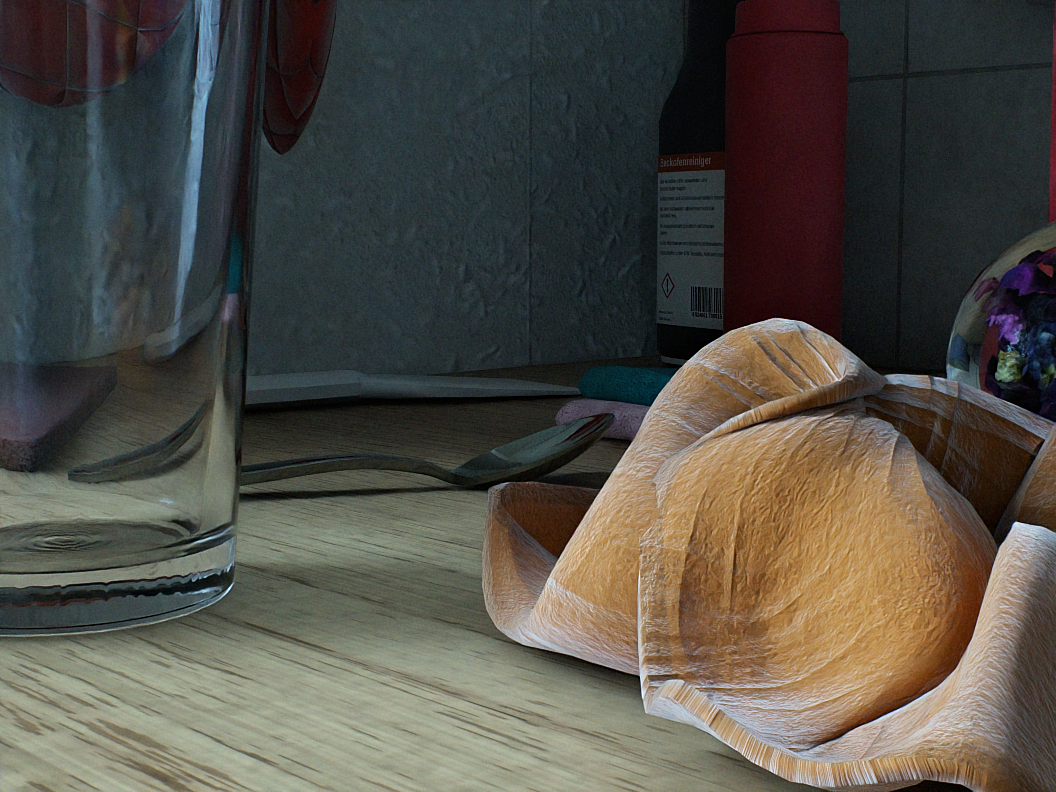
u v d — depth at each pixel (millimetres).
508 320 829
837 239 682
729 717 190
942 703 203
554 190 844
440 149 787
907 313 811
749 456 241
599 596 243
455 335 804
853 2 820
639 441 258
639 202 892
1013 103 759
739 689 228
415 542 375
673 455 249
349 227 752
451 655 277
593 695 254
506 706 248
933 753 165
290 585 330
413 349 786
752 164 674
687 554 239
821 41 664
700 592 237
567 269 856
